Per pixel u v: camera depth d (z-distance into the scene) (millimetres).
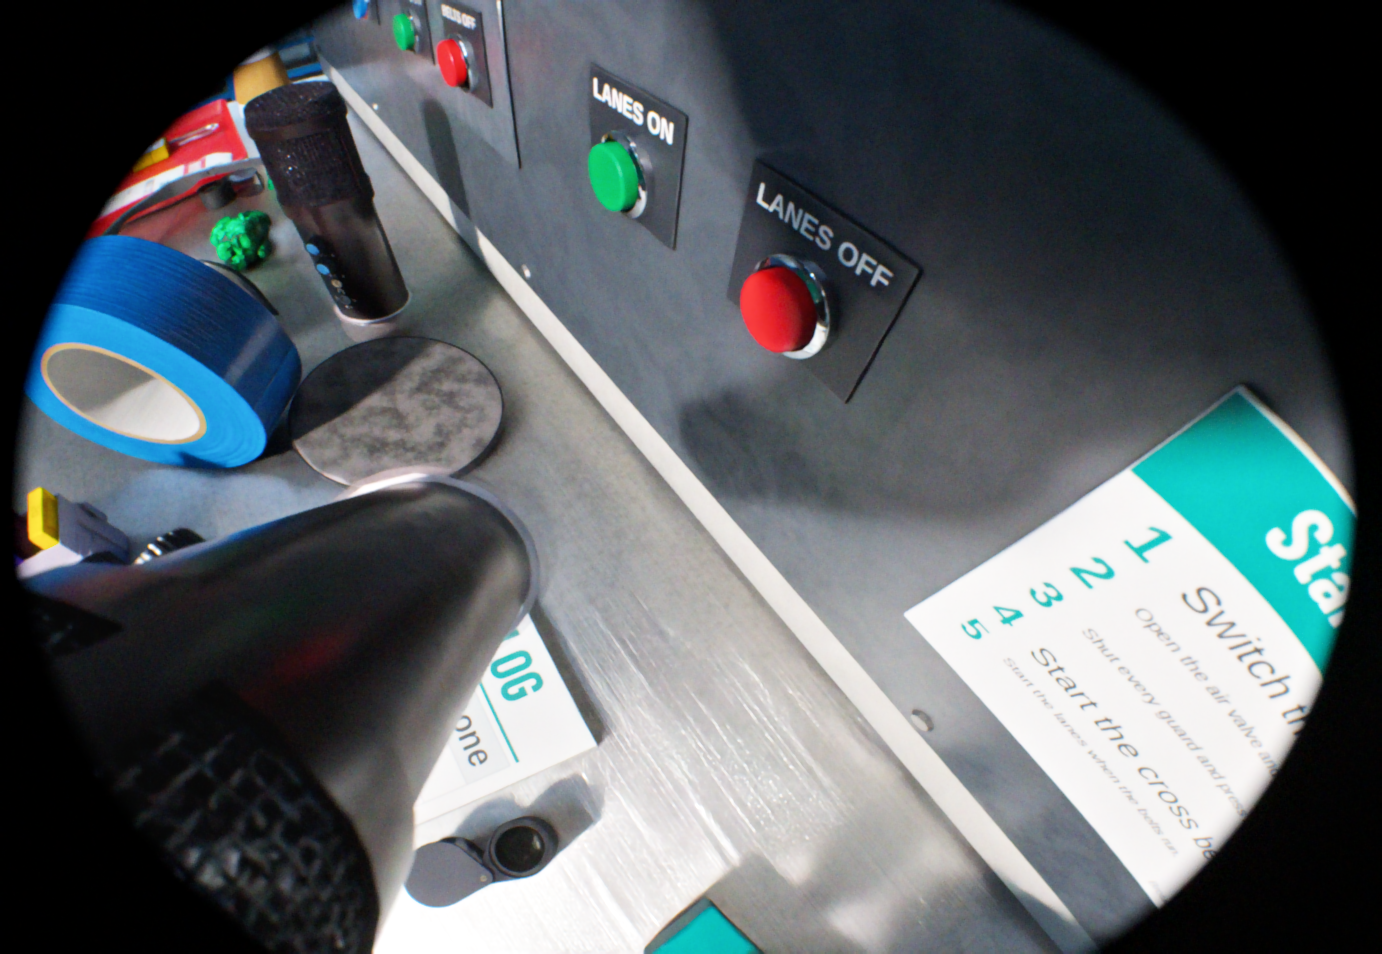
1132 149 65
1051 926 188
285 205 256
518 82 198
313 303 363
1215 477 76
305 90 219
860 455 150
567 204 220
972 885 210
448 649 67
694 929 180
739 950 177
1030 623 125
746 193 134
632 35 133
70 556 210
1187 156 59
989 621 136
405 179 457
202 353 208
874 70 89
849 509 167
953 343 108
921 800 229
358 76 424
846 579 189
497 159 257
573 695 242
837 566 190
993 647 140
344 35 400
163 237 399
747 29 104
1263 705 82
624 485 303
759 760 234
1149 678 103
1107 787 126
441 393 307
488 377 316
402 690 53
